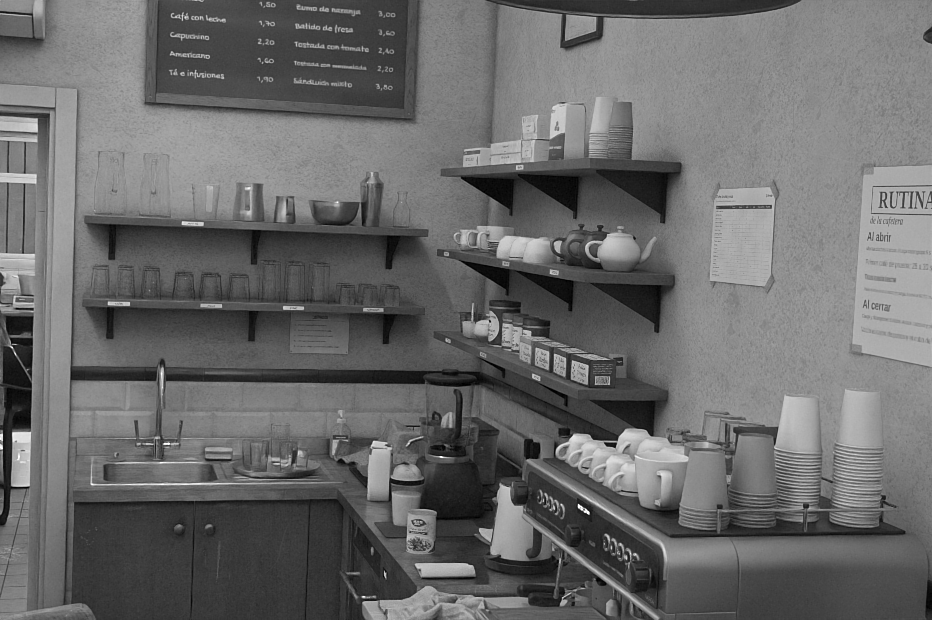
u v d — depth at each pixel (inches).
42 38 179.45
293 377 193.47
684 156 132.58
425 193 196.38
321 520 173.46
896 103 97.64
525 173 157.11
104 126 184.67
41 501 186.55
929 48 93.98
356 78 192.13
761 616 85.46
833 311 105.16
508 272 187.60
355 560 168.72
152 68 184.81
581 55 161.79
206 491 168.36
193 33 186.14
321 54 190.65
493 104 197.55
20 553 271.83
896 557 87.71
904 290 95.90
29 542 194.48
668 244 135.75
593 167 130.97
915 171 95.00
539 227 175.54
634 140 145.07
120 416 188.23
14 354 290.15
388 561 141.77
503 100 192.68
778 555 85.75
